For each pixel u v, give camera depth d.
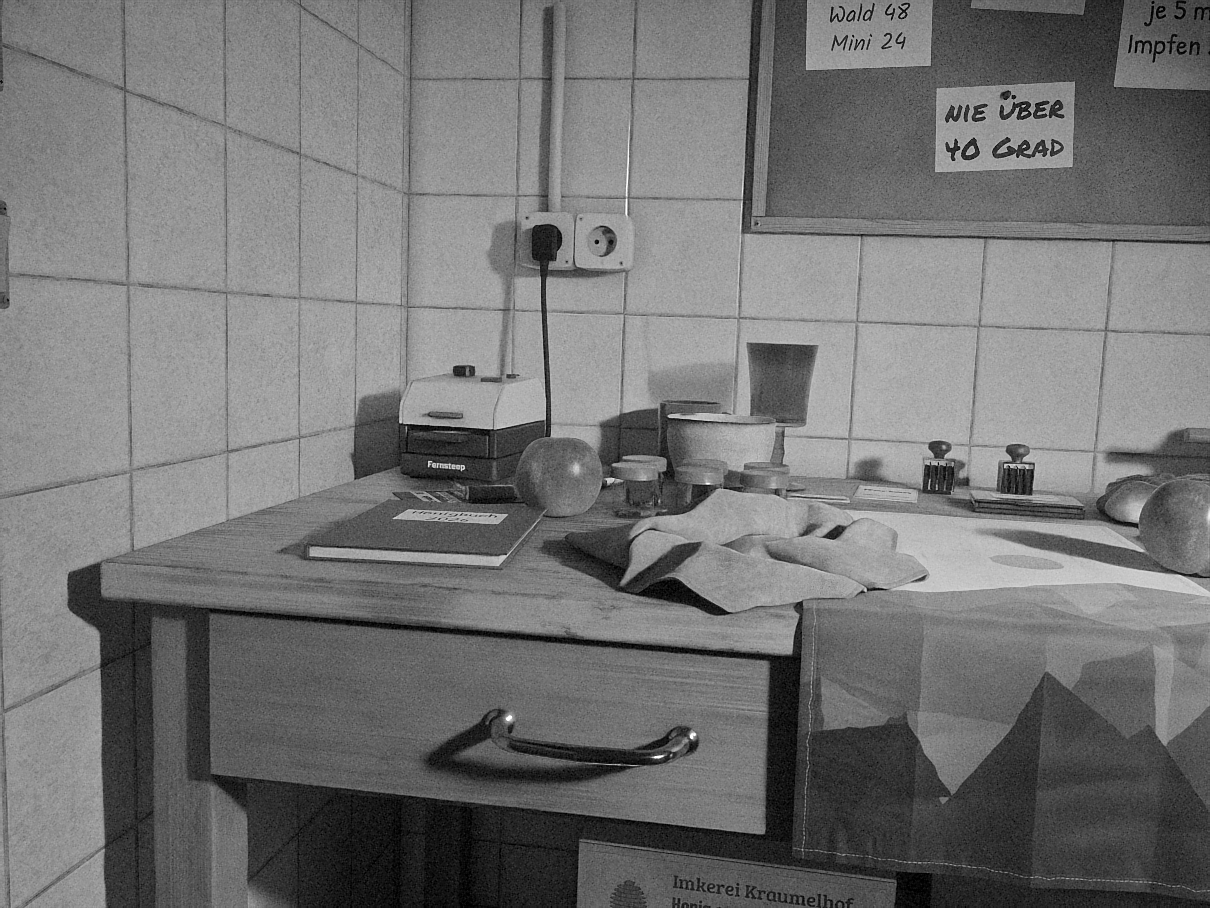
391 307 1.409
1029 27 1.288
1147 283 1.308
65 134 0.774
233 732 0.781
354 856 1.388
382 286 1.375
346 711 0.765
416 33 1.420
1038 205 1.308
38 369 0.760
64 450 0.792
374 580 0.744
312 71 1.150
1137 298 1.311
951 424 1.364
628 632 0.714
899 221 1.332
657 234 1.398
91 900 0.853
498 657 0.742
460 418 1.210
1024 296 1.332
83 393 0.809
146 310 0.881
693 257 1.393
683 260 1.396
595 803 0.742
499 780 0.751
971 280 1.341
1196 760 0.660
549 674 0.737
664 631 0.710
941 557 0.893
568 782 0.743
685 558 0.726
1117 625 0.689
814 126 1.340
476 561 0.794
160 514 0.917
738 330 1.394
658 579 0.712
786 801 0.719
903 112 1.322
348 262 1.268
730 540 0.831
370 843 1.441
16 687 0.756
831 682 0.691
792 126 1.345
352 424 1.305
